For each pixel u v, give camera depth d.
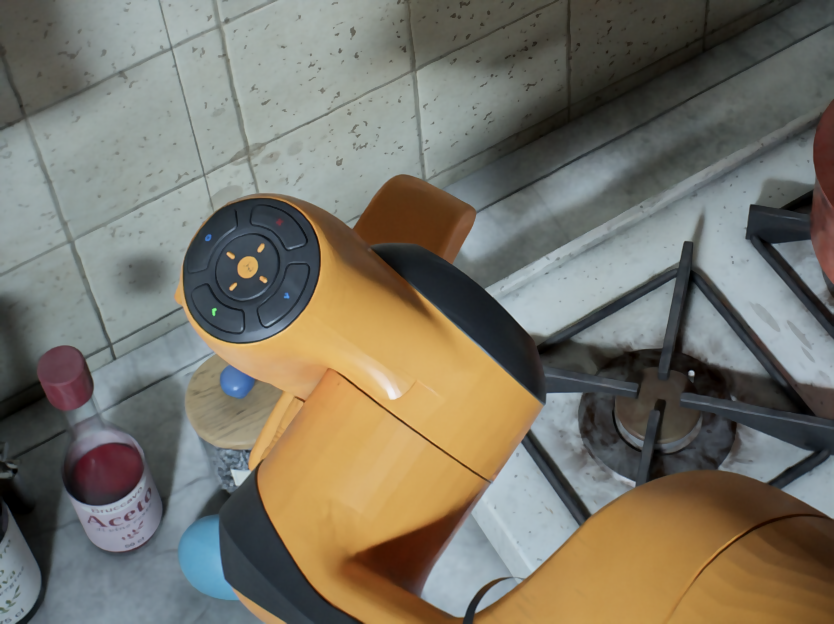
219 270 0.835
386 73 1.452
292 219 0.836
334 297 0.827
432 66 1.480
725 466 1.345
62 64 1.242
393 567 0.831
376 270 0.853
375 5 1.387
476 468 0.847
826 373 1.393
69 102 1.271
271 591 0.818
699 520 0.660
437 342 0.839
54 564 1.390
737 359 1.402
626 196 1.597
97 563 1.390
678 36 1.659
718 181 1.509
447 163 1.586
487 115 1.571
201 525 1.349
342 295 0.830
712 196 1.499
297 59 1.378
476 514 1.376
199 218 1.442
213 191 1.429
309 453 0.841
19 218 1.323
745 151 1.513
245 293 0.827
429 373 0.836
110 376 1.493
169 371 1.495
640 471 1.300
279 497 0.837
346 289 0.832
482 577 1.377
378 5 1.389
